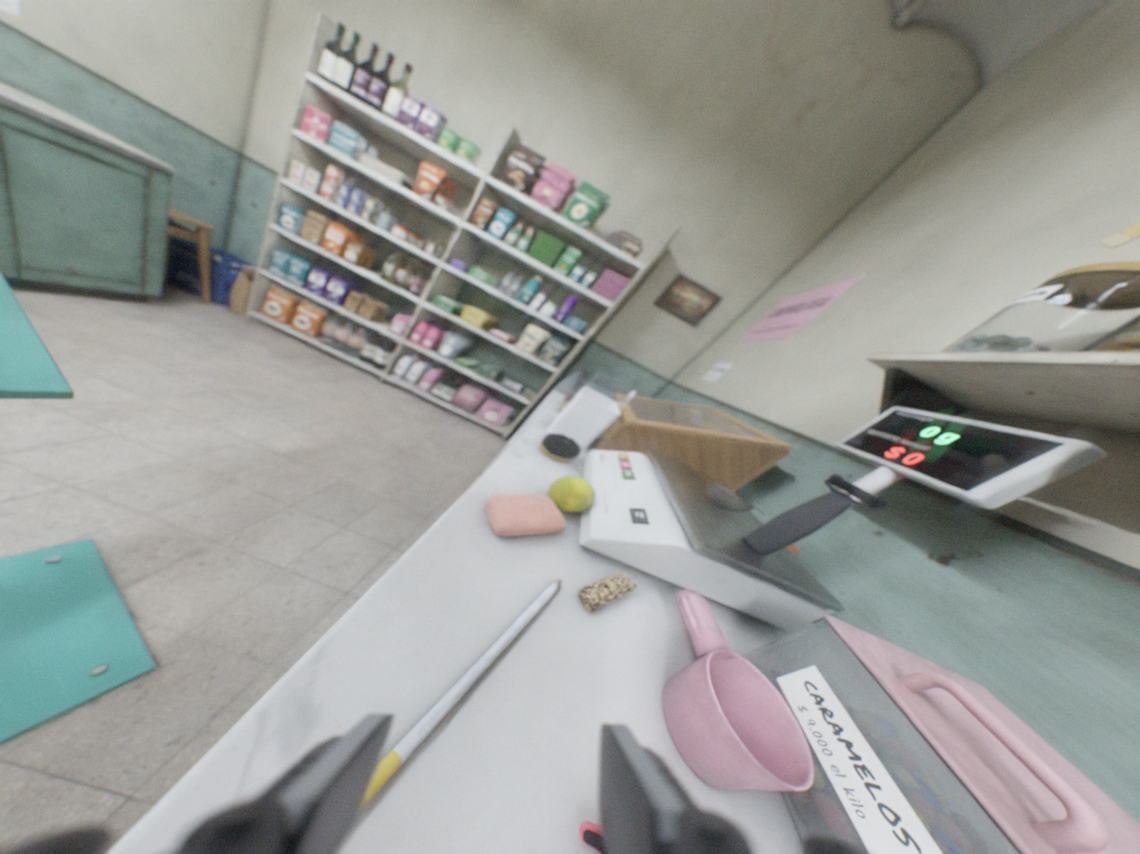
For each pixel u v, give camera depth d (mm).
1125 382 270
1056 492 351
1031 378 331
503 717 169
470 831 128
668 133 1588
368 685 155
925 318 695
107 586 612
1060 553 319
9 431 783
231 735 122
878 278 969
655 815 51
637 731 196
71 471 768
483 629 208
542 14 1448
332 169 1565
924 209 1044
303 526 924
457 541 266
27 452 760
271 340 1893
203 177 1779
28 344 257
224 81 1596
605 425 619
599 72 1515
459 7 1468
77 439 843
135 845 95
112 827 417
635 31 1440
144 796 447
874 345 766
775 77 1457
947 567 379
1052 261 550
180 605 644
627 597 305
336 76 1399
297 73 1643
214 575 717
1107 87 753
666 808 51
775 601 344
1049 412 377
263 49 1615
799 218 1686
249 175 1885
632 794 57
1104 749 238
